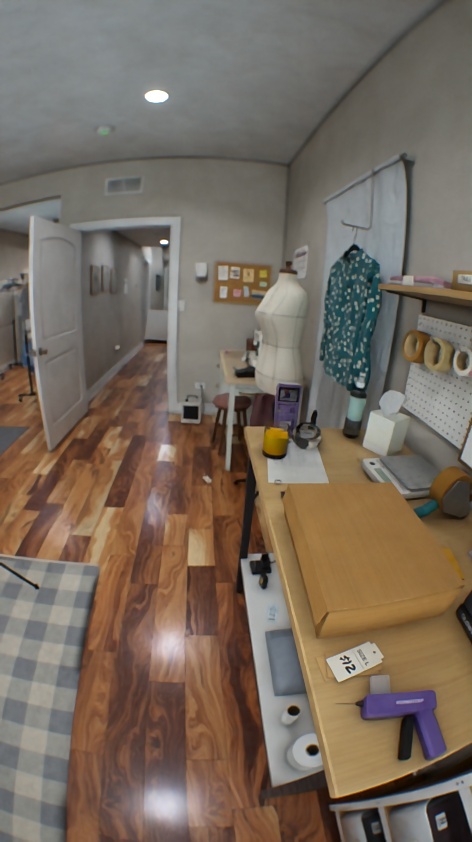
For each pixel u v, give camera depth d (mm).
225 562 1718
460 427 824
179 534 1902
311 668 391
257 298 3188
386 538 542
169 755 748
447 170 683
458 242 748
